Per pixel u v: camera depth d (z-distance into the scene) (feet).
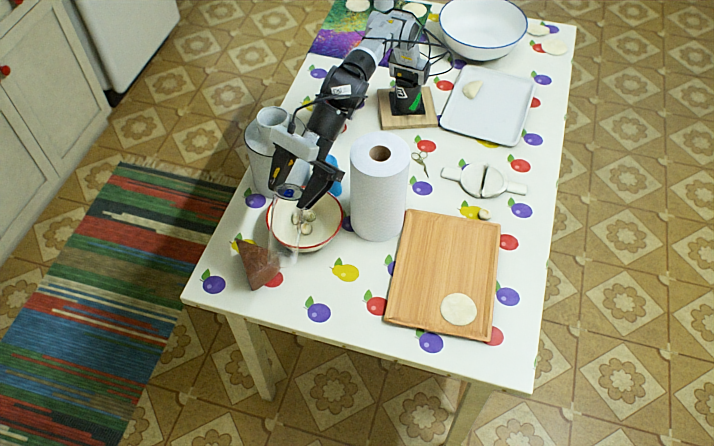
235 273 4.242
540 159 4.867
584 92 8.978
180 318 6.788
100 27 7.594
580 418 6.096
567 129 8.522
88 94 7.834
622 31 9.844
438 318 4.001
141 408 6.180
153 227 7.527
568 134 8.464
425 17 5.997
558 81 5.425
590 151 8.270
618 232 7.460
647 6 10.248
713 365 6.424
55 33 7.000
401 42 3.850
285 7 10.285
